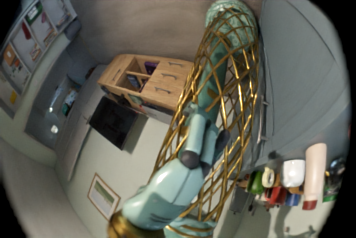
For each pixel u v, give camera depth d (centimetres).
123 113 135.1
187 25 89.2
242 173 46.5
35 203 38.2
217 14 52.2
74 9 98.1
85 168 134.5
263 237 33.9
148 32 112.2
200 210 22.0
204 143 10.4
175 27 95.8
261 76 46.6
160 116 114.3
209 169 9.1
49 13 66.0
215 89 49.5
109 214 101.7
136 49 142.2
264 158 26.6
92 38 152.1
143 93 112.2
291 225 17.7
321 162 5.6
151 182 8.9
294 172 13.8
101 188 117.9
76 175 131.3
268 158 24.1
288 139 17.6
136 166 125.9
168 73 117.1
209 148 10.0
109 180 122.7
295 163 14.6
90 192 116.5
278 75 28.6
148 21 99.8
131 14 97.3
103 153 140.2
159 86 111.9
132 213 8.1
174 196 7.9
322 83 6.4
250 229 54.3
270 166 25.3
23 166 52.3
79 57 236.3
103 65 211.0
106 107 143.4
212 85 49.3
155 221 7.8
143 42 127.4
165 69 120.5
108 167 130.4
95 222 97.0
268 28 36.3
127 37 128.7
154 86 107.5
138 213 8.0
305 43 10.7
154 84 114.3
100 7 94.4
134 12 94.3
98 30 131.6
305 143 10.3
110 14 102.4
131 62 142.9
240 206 63.5
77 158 144.2
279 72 27.8
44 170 107.6
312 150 8.7
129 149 136.4
